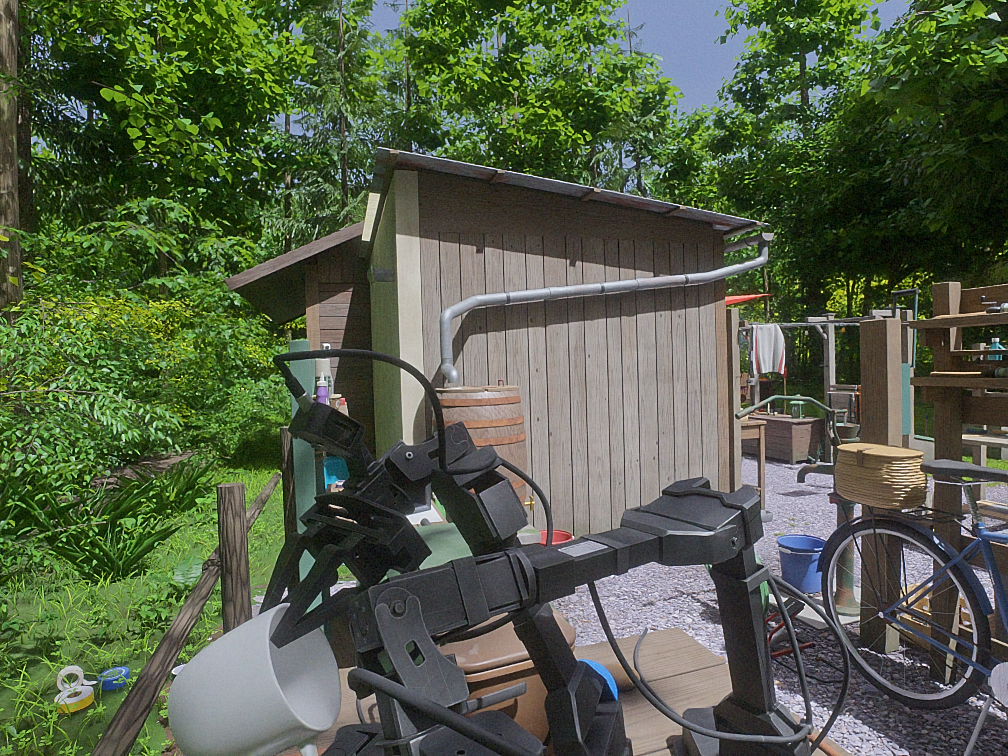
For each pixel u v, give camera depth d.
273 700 0.333
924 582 1.840
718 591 0.573
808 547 3.220
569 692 0.464
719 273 4.225
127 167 14.582
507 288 3.834
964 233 13.587
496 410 3.086
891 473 1.928
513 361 3.854
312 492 1.690
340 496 0.462
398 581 0.338
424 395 3.696
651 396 4.173
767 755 0.573
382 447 5.585
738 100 24.196
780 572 3.410
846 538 2.203
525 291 3.783
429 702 0.228
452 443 0.500
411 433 3.654
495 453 0.508
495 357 3.814
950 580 2.108
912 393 5.008
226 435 9.802
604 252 4.050
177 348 8.362
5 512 3.760
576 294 3.893
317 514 0.488
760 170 19.112
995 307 1.828
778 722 0.559
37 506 4.022
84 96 14.033
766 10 18.829
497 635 0.737
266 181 22.423
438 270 3.692
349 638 2.151
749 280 35.410
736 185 22.731
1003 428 6.443
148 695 0.730
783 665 2.340
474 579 0.364
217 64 14.685
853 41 18.003
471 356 3.767
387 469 0.477
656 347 4.183
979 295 2.034
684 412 4.262
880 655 2.383
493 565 0.385
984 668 1.654
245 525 1.229
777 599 0.545
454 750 0.245
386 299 4.492
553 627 0.504
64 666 2.361
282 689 0.412
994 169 8.535
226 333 9.545
